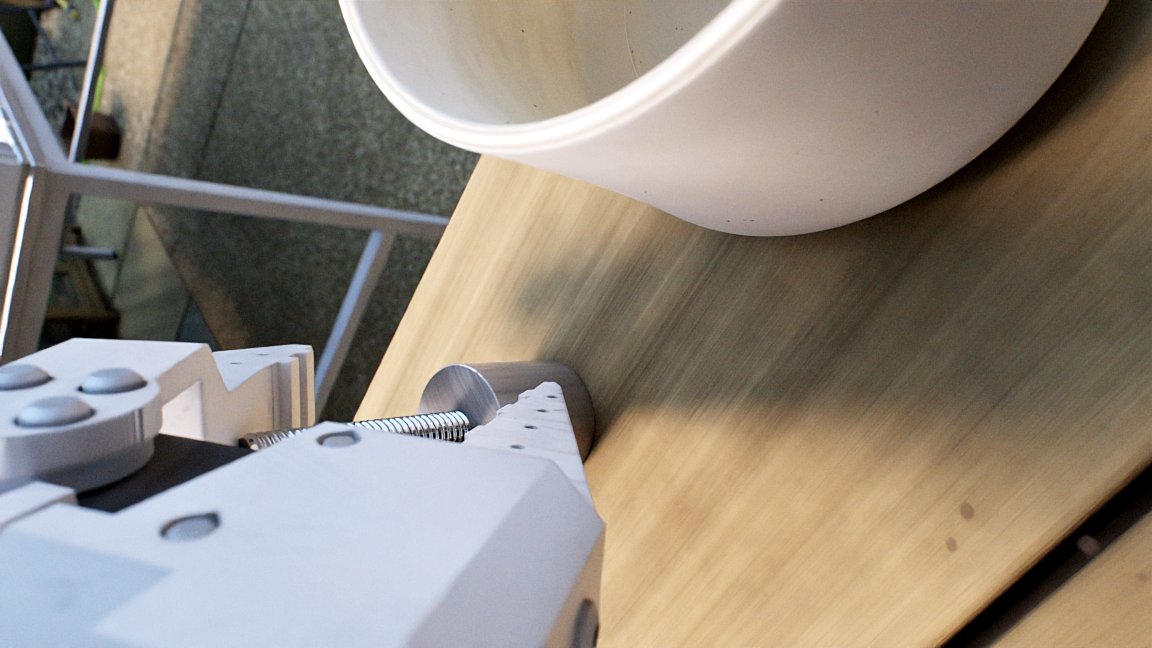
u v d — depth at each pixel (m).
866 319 0.118
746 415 0.132
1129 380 0.096
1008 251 0.105
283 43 2.052
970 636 0.157
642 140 0.070
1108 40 0.098
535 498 0.067
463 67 0.103
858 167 0.088
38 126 1.041
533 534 0.064
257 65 2.153
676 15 0.130
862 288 0.119
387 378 0.205
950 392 0.110
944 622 0.111
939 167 0.094
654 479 0.146
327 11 1.900
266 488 0.065
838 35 0.063
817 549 0.124
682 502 0.141
